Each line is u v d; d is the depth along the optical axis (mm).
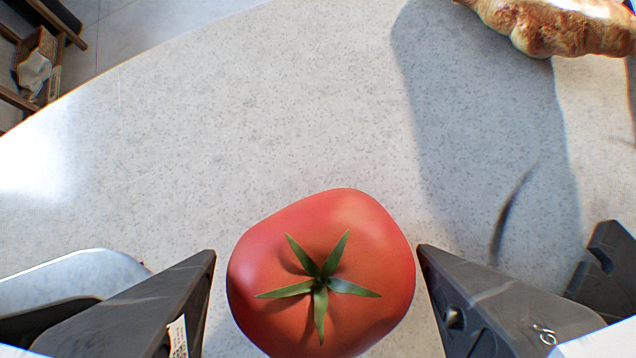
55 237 145
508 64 151
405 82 151
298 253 82
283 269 82
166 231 142
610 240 115
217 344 128
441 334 77
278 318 78
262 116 152
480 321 58
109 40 1316
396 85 151
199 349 72
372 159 143
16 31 1063
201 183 146
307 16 165
